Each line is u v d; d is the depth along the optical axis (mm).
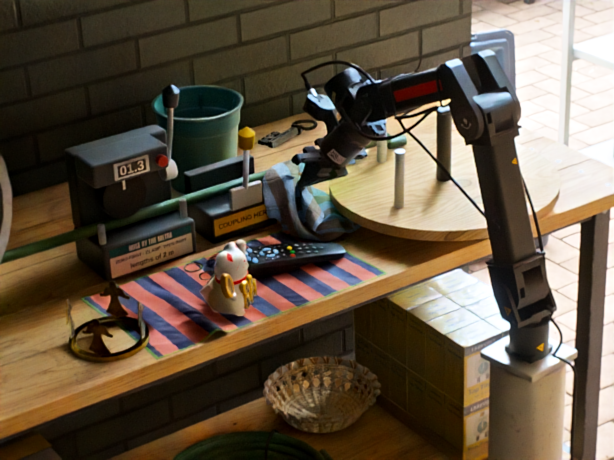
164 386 3072
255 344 2341
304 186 2530
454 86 2142
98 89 2732
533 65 5446
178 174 2671
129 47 2738
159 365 2184
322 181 2514
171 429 3124
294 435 3046
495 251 2204
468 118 2138
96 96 2735
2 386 2136
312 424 2978
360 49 3050
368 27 3041
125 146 2377
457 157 2669
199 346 2216
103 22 2689
